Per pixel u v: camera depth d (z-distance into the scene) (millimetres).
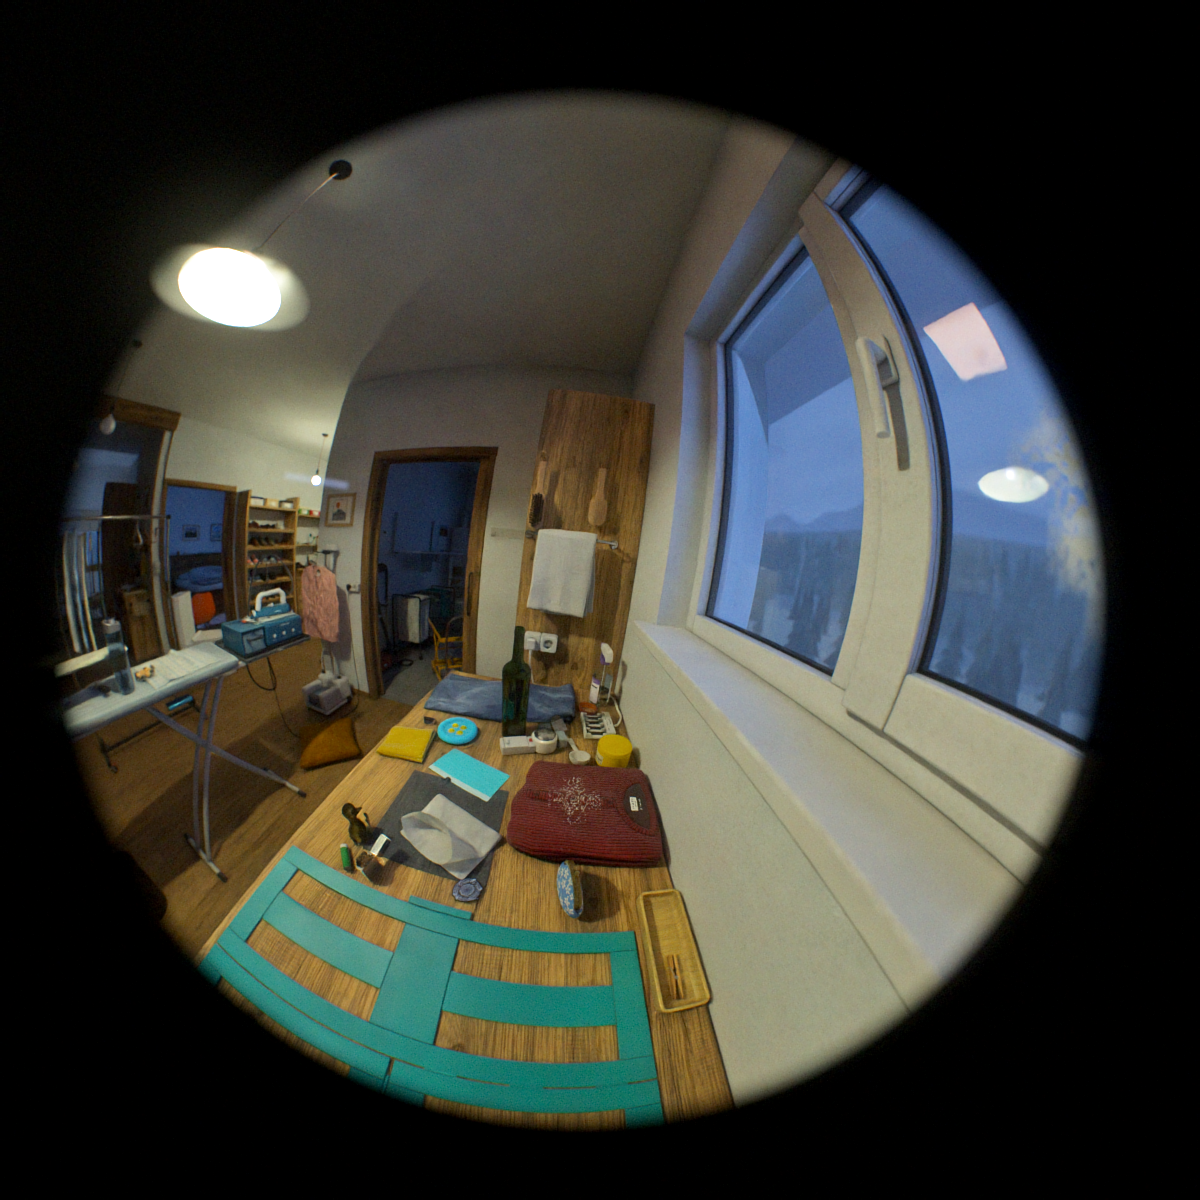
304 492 2878
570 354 1343
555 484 946
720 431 567
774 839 176
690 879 276
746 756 203
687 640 579
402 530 2812
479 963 150
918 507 119
